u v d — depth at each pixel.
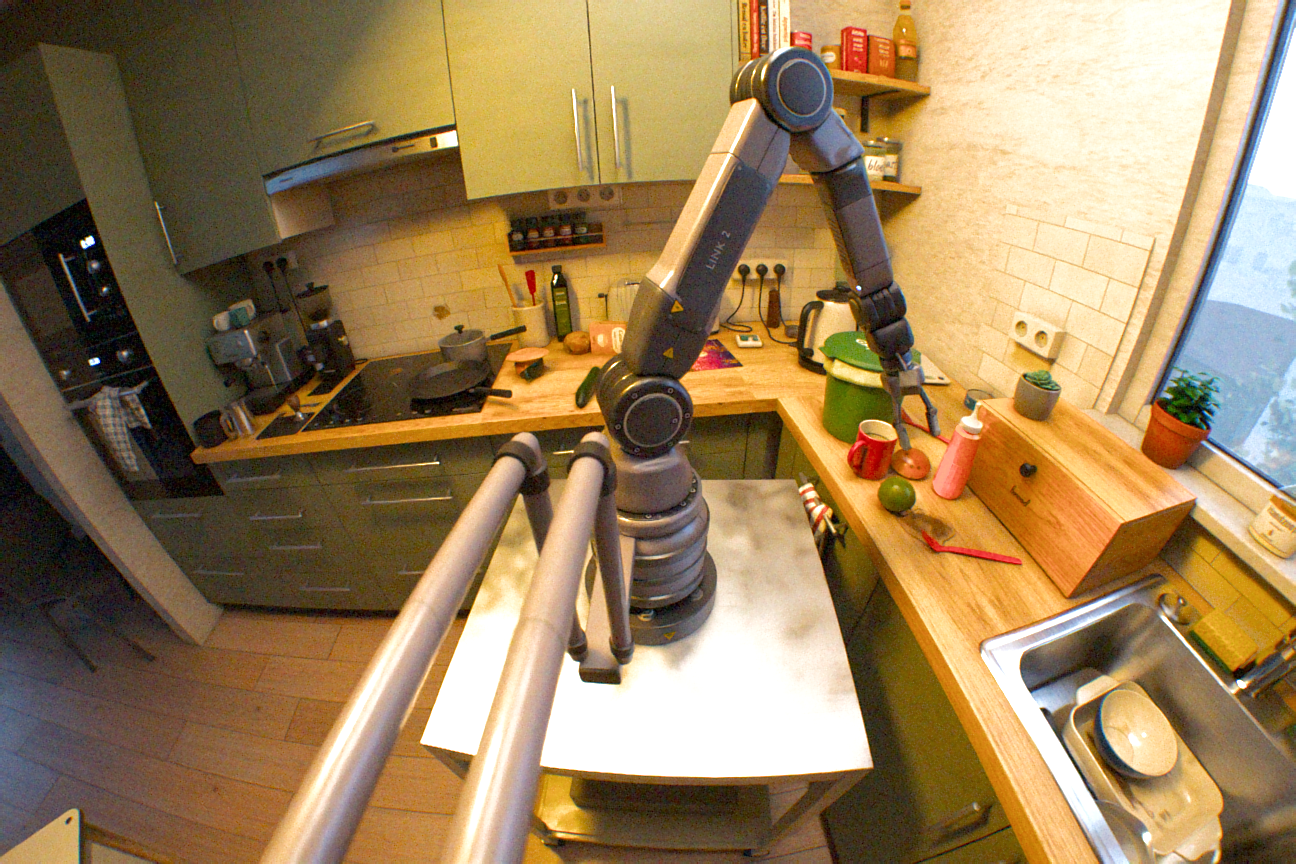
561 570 0.155
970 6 0.728
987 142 0.849
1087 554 0.483
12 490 1.534
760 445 1.237
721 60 0.878
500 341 1.592
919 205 1.191
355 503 1.250
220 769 1.008
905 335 0.499
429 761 1.154
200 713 1.165
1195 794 0.314
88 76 0.554
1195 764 0.329
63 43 0.549
